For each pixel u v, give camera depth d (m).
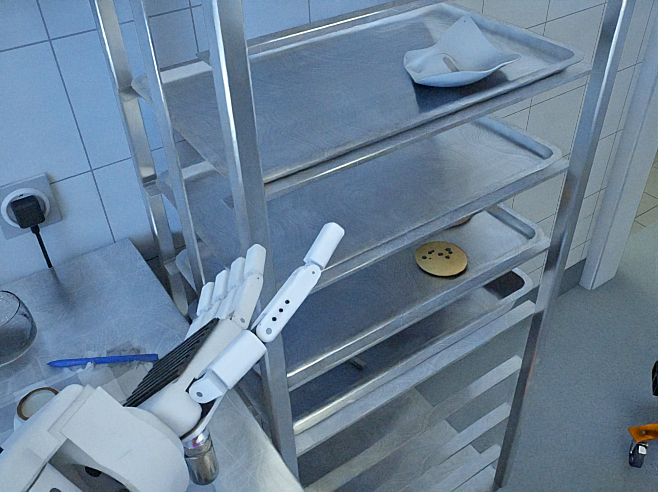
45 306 0.892
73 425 0.309
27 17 0.792
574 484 1.595
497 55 0.847
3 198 0.884
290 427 0.812
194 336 0.409
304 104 0.783
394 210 0.857
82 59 0.856
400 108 0.766
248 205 0.581
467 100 0.734
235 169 0.558
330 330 0.891
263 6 0.968
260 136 0.723
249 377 1.027
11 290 0.921
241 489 0.663
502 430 1.725
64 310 0.884
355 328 0.893
